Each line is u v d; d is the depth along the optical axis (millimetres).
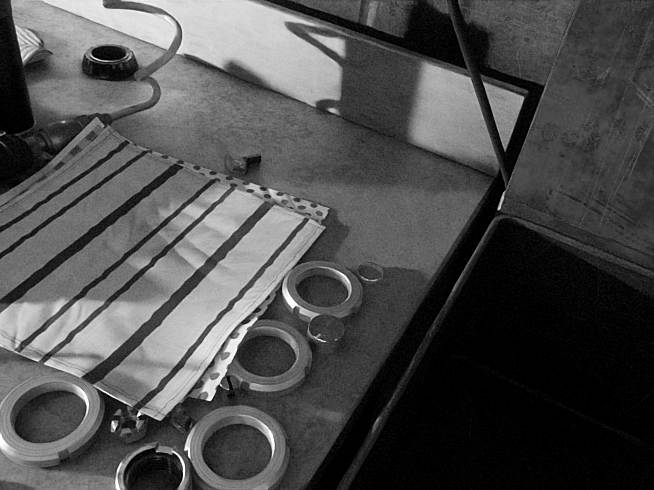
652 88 470
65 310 429
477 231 709
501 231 578
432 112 613
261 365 421
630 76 473
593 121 502
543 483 597
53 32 735
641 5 446
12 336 408
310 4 657
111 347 410
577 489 597
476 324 664
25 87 564
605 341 598
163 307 442
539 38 566
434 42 615
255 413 383
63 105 624
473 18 584
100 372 391
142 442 370
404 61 599
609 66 476
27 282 443
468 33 594
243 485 348
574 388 647
